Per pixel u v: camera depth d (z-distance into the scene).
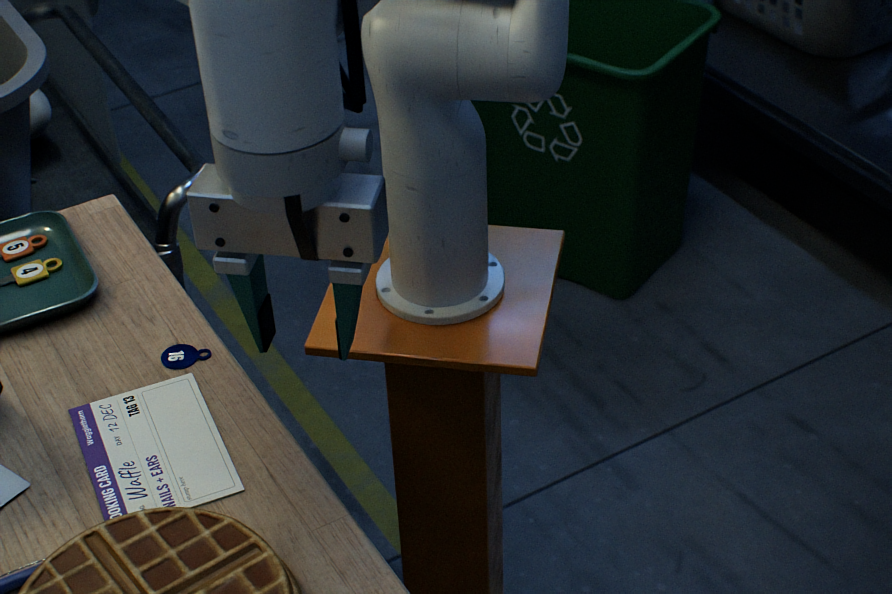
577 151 2.353
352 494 2.152
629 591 1.975
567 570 2.011
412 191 1.205
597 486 2.142
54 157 1.648
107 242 1.207
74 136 1.685
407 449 1.407
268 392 2.352
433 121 1.161
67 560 0.866
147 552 0.869
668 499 2.114
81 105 2.167
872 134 2.367
